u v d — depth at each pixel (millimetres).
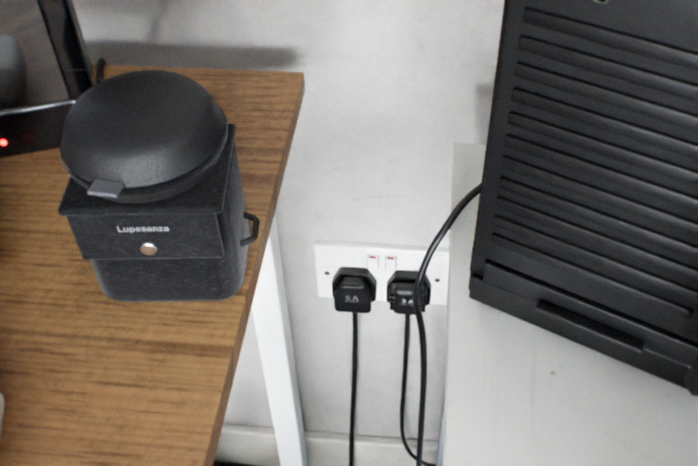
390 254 832
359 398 1056
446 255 824
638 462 401
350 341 965
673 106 320
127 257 425
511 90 358
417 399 1043
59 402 418
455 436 415
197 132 390
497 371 443
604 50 320
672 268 371
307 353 993
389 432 1111
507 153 383
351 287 835
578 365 444
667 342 405
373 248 830
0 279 481
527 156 377
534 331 462
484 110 697
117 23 672
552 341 456
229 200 422
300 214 816
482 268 453
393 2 631
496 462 404
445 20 637
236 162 447
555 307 430
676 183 343
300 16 649
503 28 340
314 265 871
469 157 572
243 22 659
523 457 405
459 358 450
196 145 389
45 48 429
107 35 682
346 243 836
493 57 658
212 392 420
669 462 401
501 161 388
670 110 319
